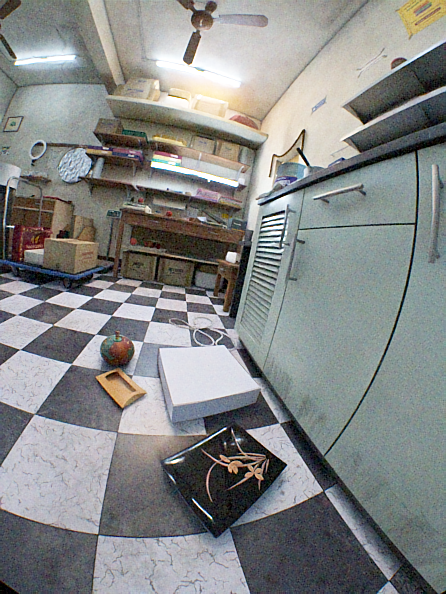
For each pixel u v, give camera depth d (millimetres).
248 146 2581
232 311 1414
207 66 1585
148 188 2105
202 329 1099
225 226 2360
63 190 1940
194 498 189
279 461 295
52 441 212
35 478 116
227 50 1315
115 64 1363
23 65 878
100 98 1820
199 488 212
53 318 701
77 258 1150
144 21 877
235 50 1305
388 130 540
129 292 1452
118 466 232
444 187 177
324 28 805
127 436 319
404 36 329
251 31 1028
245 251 1372
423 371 177
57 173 1861
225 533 141
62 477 151
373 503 128
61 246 1071
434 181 171
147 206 1846
